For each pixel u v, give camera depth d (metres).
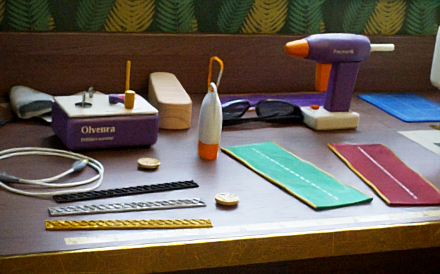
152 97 1.428
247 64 1.588
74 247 0.917
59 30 1.486
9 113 1.360
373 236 1.042
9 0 1.440
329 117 1.407
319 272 1.760
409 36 1.697
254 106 1.423
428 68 1.733
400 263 1.829
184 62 1.542
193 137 1.320
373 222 1.053
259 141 1.328
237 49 1.572
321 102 1.573
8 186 1.067
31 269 0.896
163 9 1.540
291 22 1.638
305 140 1.353
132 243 0.939
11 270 0.889
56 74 1.466
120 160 1.192
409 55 1.708
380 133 1.425
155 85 1.424
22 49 1.433
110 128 1.208
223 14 1.584
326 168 1.233
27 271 0.895
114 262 0.928
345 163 1.261
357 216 1.067
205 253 0.965
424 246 1.076
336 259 1.765
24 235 0.935
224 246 0.972
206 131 1.213
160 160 1.206
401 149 1.350
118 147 1.227
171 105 1.332
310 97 1.601
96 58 1.483
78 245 0.923
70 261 0.909
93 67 1.486
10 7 1.445
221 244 0.969
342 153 1.291
